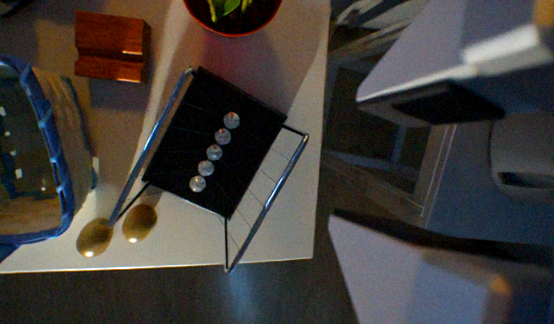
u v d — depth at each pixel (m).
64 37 0.328
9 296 1.089
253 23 0.292
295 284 1.323
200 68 0.348
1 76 0.286
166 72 0.359
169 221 0.400
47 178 0.354
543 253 1.180
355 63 1.015
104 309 1.176
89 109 0.350
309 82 0.396
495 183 0.452
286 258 0.447
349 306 1.411
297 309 1.356
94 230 0.342
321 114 0.408
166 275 1.195
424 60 0.051
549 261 1.155
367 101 0.068
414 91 0.054
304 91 0.397
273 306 1.327
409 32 0.057
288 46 0.380
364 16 0.923
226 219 0.351
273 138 0.381
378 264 0.050
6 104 0.327
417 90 0.054
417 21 0.055
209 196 0.381
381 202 0.571
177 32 0.351
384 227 0.053
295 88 0.394
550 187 0.384
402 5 0.807
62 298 1.132
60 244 0.378
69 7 0.323
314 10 0.376
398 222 0.067
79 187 0.295
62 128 0.272
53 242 0.375
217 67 0.369
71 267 0.387
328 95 1.021
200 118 0.358
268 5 0.292
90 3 0.326
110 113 0.356
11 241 0.261
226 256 0.266
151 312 1.219
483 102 0.052
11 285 1.082
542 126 0.369
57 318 1.145
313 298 1.359
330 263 1.334
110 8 0.331
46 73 0.273
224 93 0.357
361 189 0.657
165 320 1.239
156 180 0.364
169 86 0.363
